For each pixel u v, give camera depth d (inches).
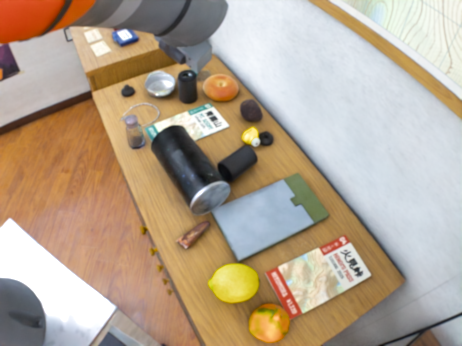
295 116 33.80
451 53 15.63
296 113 33.41
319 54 26.53
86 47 42.87
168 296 57.52
